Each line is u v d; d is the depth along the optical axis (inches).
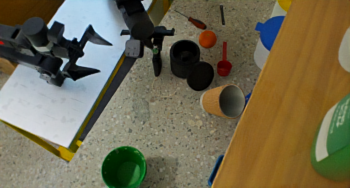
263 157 12.59
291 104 13.59
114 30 46.51
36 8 63.37
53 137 39.24
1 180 69.53
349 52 13.42
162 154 35.39
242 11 44.35
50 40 30.41
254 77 39.53
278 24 36.39
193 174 34.30
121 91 39.17
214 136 36.17
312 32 15.27
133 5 28.76
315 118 13.27
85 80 42.80
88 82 42.65
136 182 33.71
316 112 13.39
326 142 10.87
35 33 30.18
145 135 36.46
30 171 70.31
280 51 14.83
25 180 69.42
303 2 16.14
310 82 14.04
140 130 36.76
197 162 34.87
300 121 13.23
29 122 40.25
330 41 15.01
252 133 13.05
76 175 34.64
